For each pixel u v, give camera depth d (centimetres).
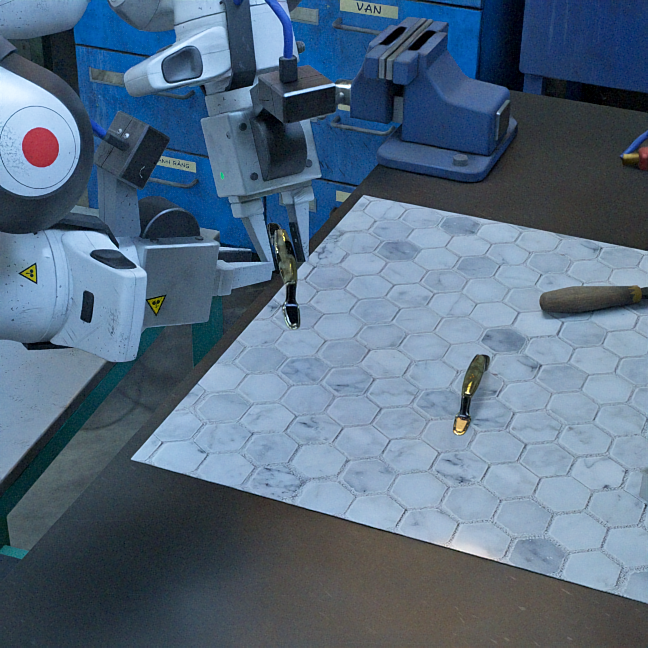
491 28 268.8
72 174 82.9
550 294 130.4
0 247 90.4
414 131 160.2
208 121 106.9
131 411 268.5
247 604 98.2
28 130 80.6
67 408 133.3
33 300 91.5
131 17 110.4
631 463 112.4
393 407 118.6
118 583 99.8
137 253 97.3
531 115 172.2
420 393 120.4
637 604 98.7
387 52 155.2
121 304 90.4
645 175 158.1
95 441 260.2
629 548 103.6
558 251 142.3
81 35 297.3
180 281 99.3
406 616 97.4
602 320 131.0
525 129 168.5
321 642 95.1
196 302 100.9
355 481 109.9
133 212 97.1
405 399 119.6
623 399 120.0
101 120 306.3
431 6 263.0
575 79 260.0
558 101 176.0
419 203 151.4
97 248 93.0
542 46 259.4
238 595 99.0
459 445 114.1
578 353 126.1
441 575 101.0
